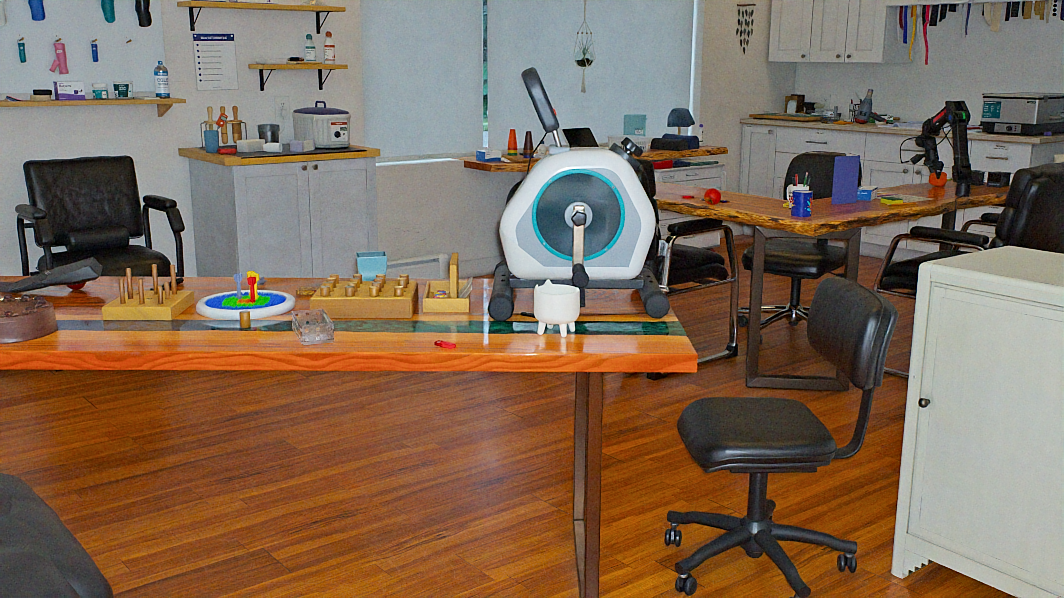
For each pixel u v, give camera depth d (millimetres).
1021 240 4264
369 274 2981
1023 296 2530
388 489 3472
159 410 4213
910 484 2854
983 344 2628
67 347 2379
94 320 2612
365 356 2355
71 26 4944
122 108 5169
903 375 4672
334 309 2636
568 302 2459
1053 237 4407
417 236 6392
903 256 7244
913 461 2840
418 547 3072
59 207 4902
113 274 4717
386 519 3252
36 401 4315
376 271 2981
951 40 7339
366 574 2914
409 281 2823
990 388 2629
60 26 4915
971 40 7229
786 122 7717
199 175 5318
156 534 3149
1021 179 4234
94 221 5005
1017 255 2837
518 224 2709
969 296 2641
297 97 5733
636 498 3416
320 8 5519
